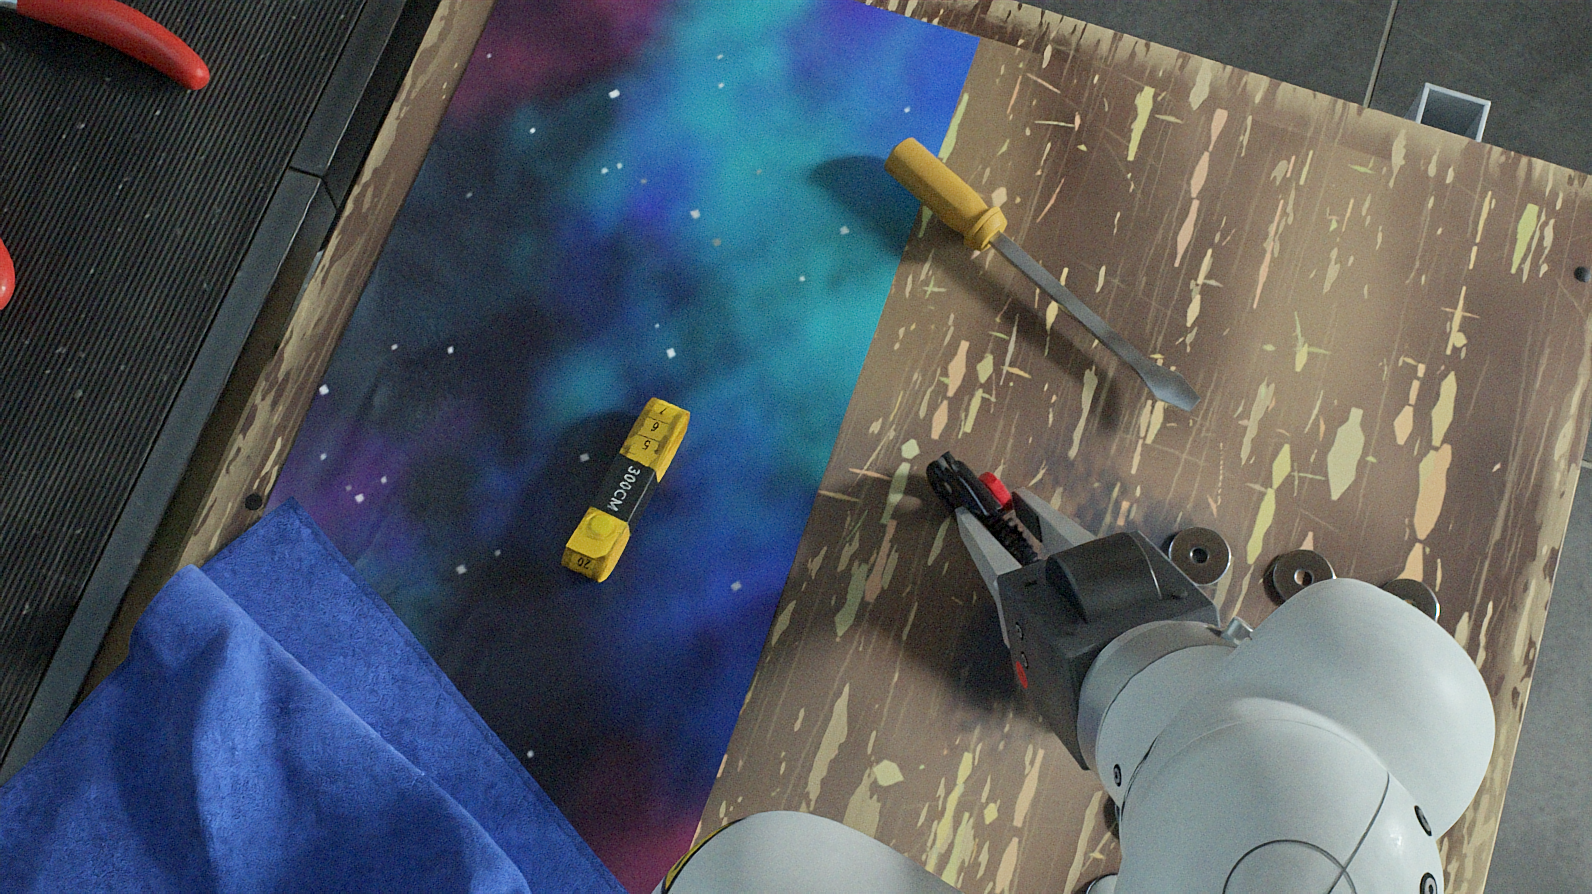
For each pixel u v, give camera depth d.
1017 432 0.999
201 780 0.920
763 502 0.985
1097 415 1.003
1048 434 0.999
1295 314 1.021
